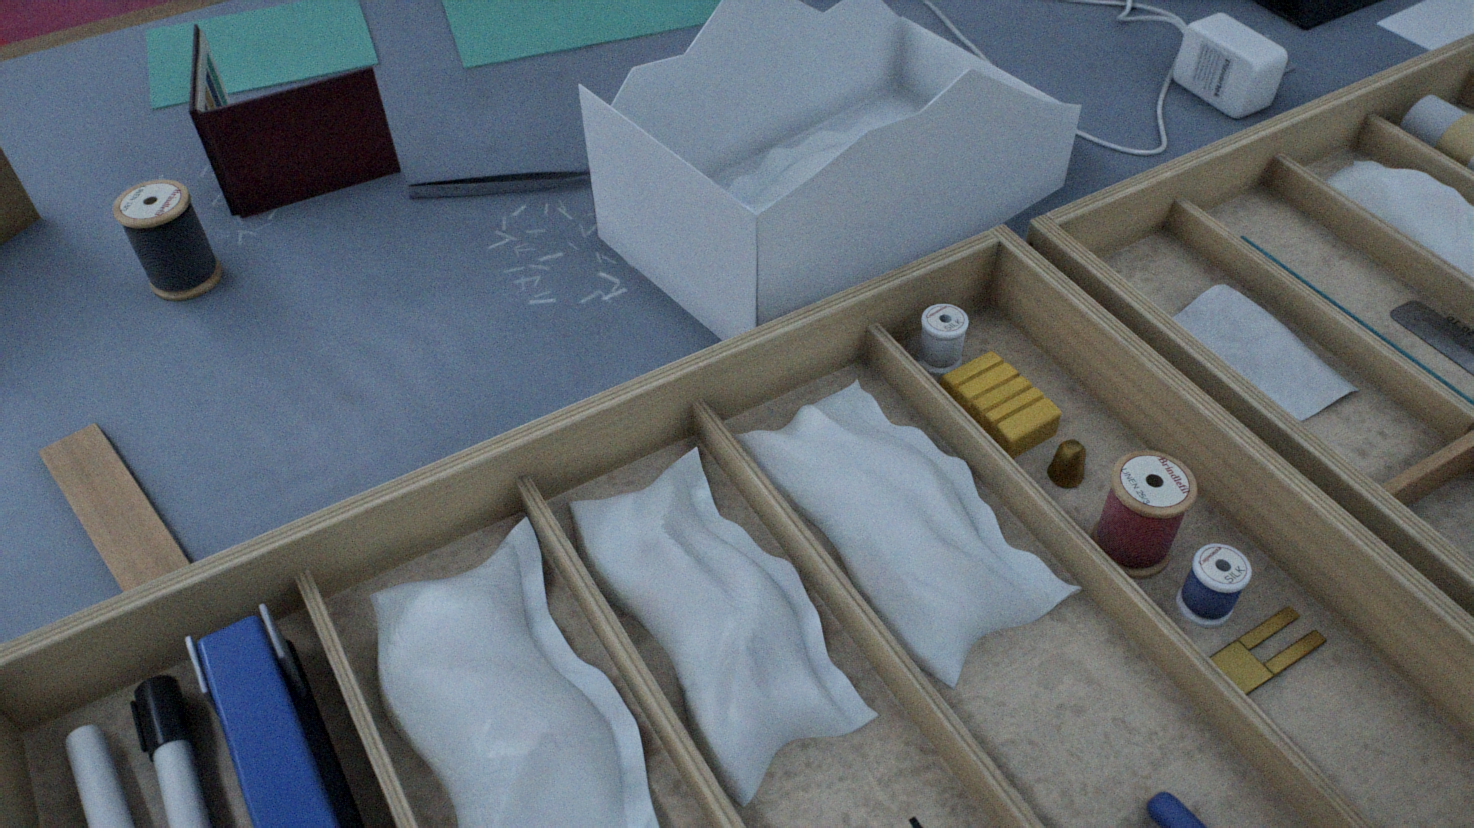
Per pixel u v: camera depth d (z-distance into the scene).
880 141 0.617
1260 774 0.494
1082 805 0.487
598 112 0.663
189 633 0.528
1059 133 0.732
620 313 0.698
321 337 0.687
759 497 0.575
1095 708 0.517
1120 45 0.890
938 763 0.500
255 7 0.944
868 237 0.661
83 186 0.788
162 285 0.702
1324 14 0.906
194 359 0.676
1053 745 0.505
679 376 0.591
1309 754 0.501
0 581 0.575
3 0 2.716
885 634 0.514
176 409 0.650
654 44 0.899
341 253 0.738
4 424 0.644
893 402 0.640
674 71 0.706
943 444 0.620
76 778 0.487
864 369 0.657
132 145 0.818
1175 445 0.597
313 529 0.529
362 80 0.739
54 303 0.710
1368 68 0.865
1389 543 0.535
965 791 0.492
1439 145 0.759
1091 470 0.607
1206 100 0.836
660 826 0.483
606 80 0.866
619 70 0.875
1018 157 0.717
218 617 0.531
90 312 0.704
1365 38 0.893
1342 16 0.914
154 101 0.851
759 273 0.614
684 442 0.623
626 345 0.680
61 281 0.723
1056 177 0.762
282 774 0.446
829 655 0.536
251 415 0.646
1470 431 0.583
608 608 0.525
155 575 0.568
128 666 0.522
